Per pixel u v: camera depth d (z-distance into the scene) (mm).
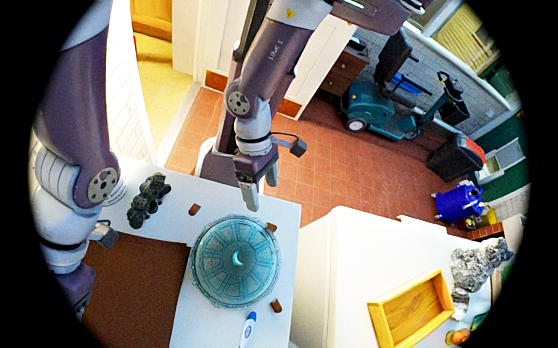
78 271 194
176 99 1654
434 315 617
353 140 2158
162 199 516
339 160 1968
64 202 169
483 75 1946
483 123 2558
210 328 433
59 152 146
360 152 2116
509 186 2152
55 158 161
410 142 2519
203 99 1743
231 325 449
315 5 237
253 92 325
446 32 4589
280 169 1703
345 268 602
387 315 567
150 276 420
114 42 514
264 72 303
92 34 117
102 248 407
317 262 713
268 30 269
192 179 564
